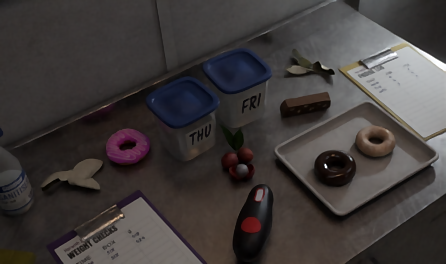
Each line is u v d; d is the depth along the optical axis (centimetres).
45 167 132.7
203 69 134.0
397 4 184.4
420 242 135.1
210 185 126.0
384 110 140.0
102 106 134.9
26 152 129.2
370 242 113.2
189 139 126.4
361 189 122.5
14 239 118.6
